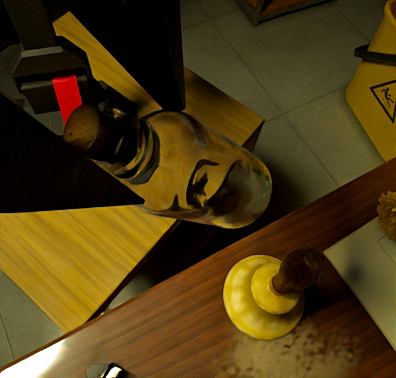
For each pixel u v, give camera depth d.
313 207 0.412
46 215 0.559
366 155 1.390
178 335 0.348
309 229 0.401
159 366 0.336
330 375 0.338
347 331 0.356
